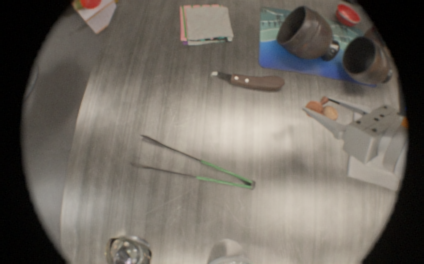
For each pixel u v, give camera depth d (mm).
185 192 405
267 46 495
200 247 377
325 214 391
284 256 371
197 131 439
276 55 488
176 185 409
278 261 368
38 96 1412
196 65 483
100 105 457
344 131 235
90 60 1485
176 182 411
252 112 450
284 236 381
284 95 461
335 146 429
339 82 472
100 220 389
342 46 501
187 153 426
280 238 381
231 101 457
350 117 447
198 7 505
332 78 473
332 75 475
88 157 424
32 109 1382
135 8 539
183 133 438
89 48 1519
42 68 1488
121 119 447
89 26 1588
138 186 408
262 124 443
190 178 413
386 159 186
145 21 523
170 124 443
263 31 509
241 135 436
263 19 520
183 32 489
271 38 503
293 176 413
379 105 457
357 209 392
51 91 1420
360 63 466
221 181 390
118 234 382
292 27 468
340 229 382
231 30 509
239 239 381
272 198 402
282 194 404
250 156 424
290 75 475
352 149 227
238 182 410
